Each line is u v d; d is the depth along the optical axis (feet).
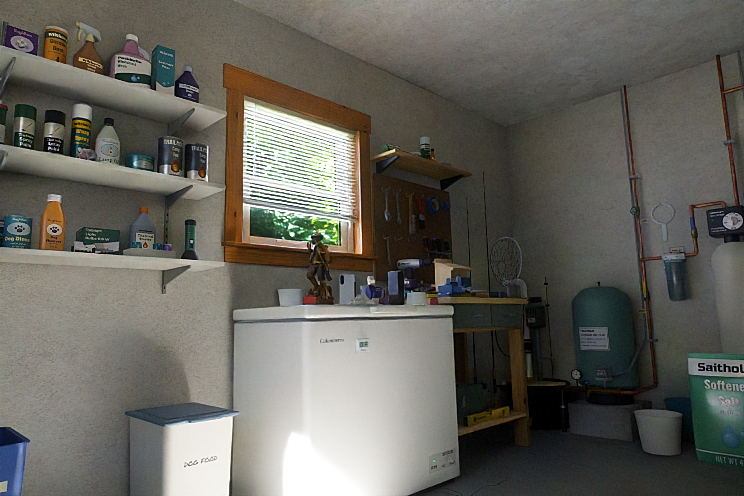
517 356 10.449
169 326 7.204
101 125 6.891
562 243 13.205
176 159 7.015
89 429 6.349
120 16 7.253
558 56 10.792
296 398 6.310
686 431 10.154
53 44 6.137
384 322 7.285
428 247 11.216
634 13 9.320
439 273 9.730
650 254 11.686
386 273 10.343
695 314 10.952
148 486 5.984
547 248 13.488
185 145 7.357
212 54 8.226
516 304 10.565
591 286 12.582
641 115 12.080
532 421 11.681
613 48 10.526
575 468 8.620
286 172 9.083
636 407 10.677
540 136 13.904
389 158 10.368
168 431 5.776
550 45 10.345
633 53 10.750
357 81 10.550
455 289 8.971
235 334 7.476
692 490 7.405
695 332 10.924
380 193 10.509
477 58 10.786
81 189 6.620
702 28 9.872
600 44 10.357
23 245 5.459
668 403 10.458
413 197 11.246
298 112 9.380
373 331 7.110
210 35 8.243
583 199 12.907
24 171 6.064
